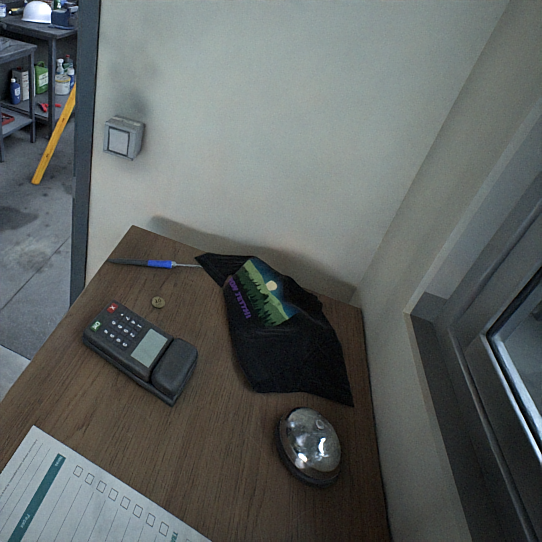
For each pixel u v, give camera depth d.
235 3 0.691
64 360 0.583
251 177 0.817
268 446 0.518
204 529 0.439
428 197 0.617
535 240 0.436
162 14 0.748
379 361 0.616
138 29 0.778
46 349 0.594
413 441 0.469
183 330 0.656
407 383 0.516
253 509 0.460
